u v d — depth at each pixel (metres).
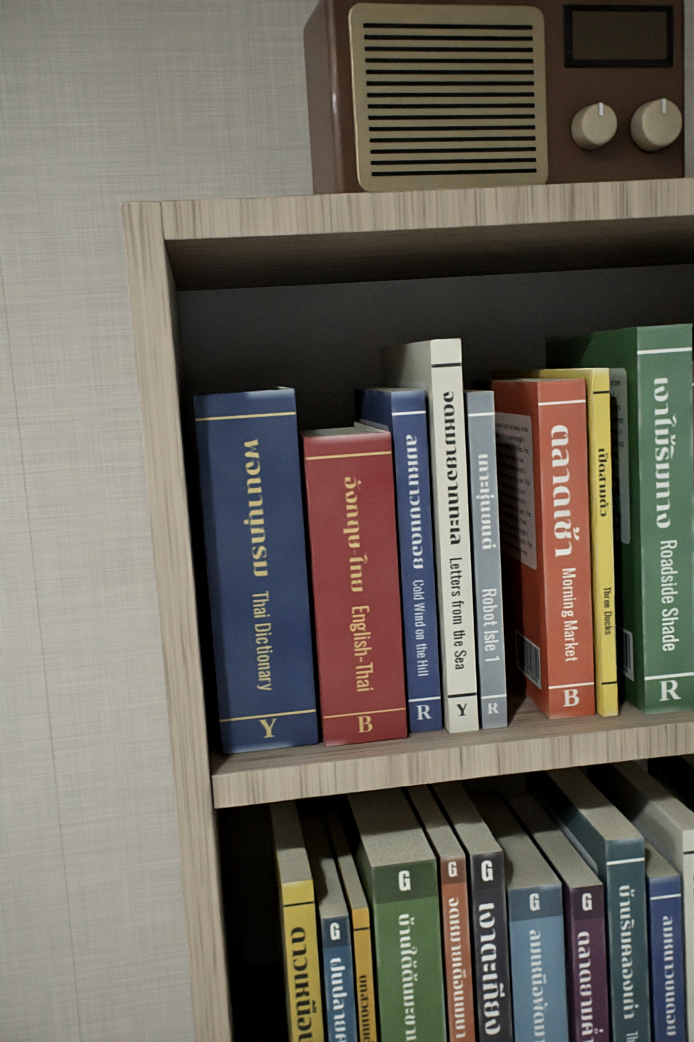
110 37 0.762
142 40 0.765
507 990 0.581
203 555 0.797
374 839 0.593
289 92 0.785
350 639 0.541
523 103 0.598
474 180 0.597
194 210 0.478
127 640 0.822
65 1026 0.856
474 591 0.553
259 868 0.837
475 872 0.569
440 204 0.494
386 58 0.576
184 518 0.496
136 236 0.476
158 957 0.860
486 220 0.498
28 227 0.771
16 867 0.833
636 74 0.615
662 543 0.556
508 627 0.635
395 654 0.546
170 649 0.504
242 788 0.522
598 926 0.581
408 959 0.571
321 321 0.787
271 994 0.807
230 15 0.772
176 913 0.857
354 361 0.794
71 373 0.789
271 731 0.548
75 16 0.757
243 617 0.537
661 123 0.608
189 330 0.774
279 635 0.541
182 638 0.504
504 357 0.811
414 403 0.537
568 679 0.567
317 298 0.784
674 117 0.609
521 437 0.577
